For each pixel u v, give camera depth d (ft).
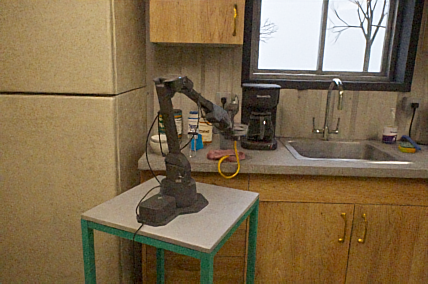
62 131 4.470
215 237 3.253
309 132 6.841
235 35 5.467
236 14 5.282
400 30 6.742
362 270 5.378
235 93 6.696
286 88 6.650
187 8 5.400
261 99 5.479
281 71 7.010
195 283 5.483
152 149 5.591
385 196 5.100
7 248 4.863
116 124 4.650
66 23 4.170
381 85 6.605
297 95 6.754
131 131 5.423
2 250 4.872
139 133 6.018
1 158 4.567
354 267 5.369
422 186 5.055
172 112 3.639
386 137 6.387
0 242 4.844
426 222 5.180
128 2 5.015
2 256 4.893
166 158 3.936
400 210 5.145
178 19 5.438
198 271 5.434
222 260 5.383
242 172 4.920
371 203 5.128
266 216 5.205
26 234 4.809
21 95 4.388
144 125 6.436
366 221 5.065
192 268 5.424
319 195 5.115
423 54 6.471
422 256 5.306
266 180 5.078
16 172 4.607
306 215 5.190
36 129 4.470
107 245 4.824
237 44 5.594
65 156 4.545
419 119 6.757
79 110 4.404
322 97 6.683
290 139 6.593
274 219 5.213
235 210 3.871
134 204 3.964
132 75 5.385
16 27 4.191
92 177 4.603
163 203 3.569
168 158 3.906
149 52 6.623
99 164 4.561
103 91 4.345
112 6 4.315
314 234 5.257
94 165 4.565
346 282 5.430
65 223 4.761
